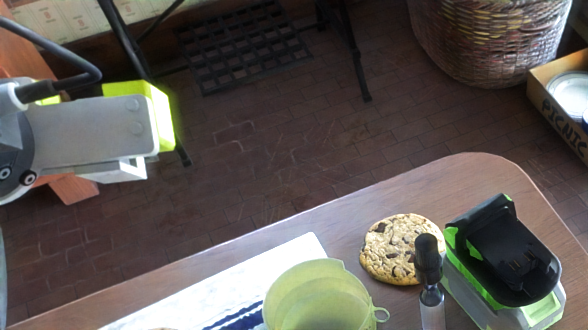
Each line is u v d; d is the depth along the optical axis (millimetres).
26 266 1565
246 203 1658
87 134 294
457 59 1918
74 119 293
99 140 294
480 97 1846
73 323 606
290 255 638
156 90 306
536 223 660
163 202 1662
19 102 253
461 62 1805
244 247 649
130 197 1671
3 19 217
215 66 1923
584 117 1701
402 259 628
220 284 622
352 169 1713
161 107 309
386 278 620
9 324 1484
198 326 599
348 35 1695
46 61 1769
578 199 1654
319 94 1858
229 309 608
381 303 614
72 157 294
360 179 1695
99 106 293
